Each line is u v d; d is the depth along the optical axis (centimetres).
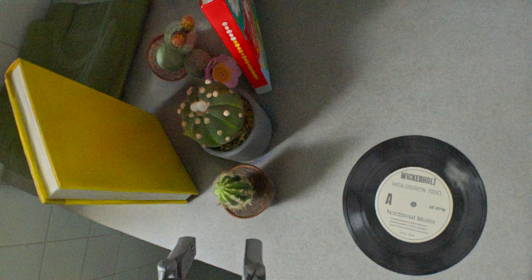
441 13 38.1
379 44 40.4
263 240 42.2
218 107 31.9
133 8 51.3
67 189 25.7
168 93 50.3
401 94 38.7
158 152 43.2
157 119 50.3
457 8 37.5
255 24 40.0
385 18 40.5
